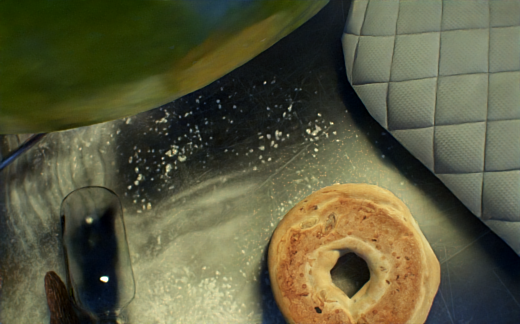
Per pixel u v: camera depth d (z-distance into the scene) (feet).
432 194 0.803
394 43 0.792
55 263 1.005
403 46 0.784
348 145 0.866
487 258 0.752
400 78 0.776
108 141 1.026
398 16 0.799
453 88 0.732
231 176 0.922
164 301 0.904
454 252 0.772
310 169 0.878
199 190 0.936
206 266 0.899
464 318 0.743
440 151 0.739
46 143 1.082
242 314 0.859
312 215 0.761
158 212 0.953
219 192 0.922
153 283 0.924
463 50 0.740
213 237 0.907
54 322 0.889
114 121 1.033
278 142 0.908
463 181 0.725
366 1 0.840
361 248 0.724
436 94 0.744
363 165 0.851
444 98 0.737
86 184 1.021
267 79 0.942
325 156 0.875
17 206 1.073
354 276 0.814
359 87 0.826
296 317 0.728
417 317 0.680
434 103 0.744
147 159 0.986
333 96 0.894
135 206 0.972
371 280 0.719
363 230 0.727
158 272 0.926
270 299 0.850
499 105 0.702
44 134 0.977
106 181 1.006
